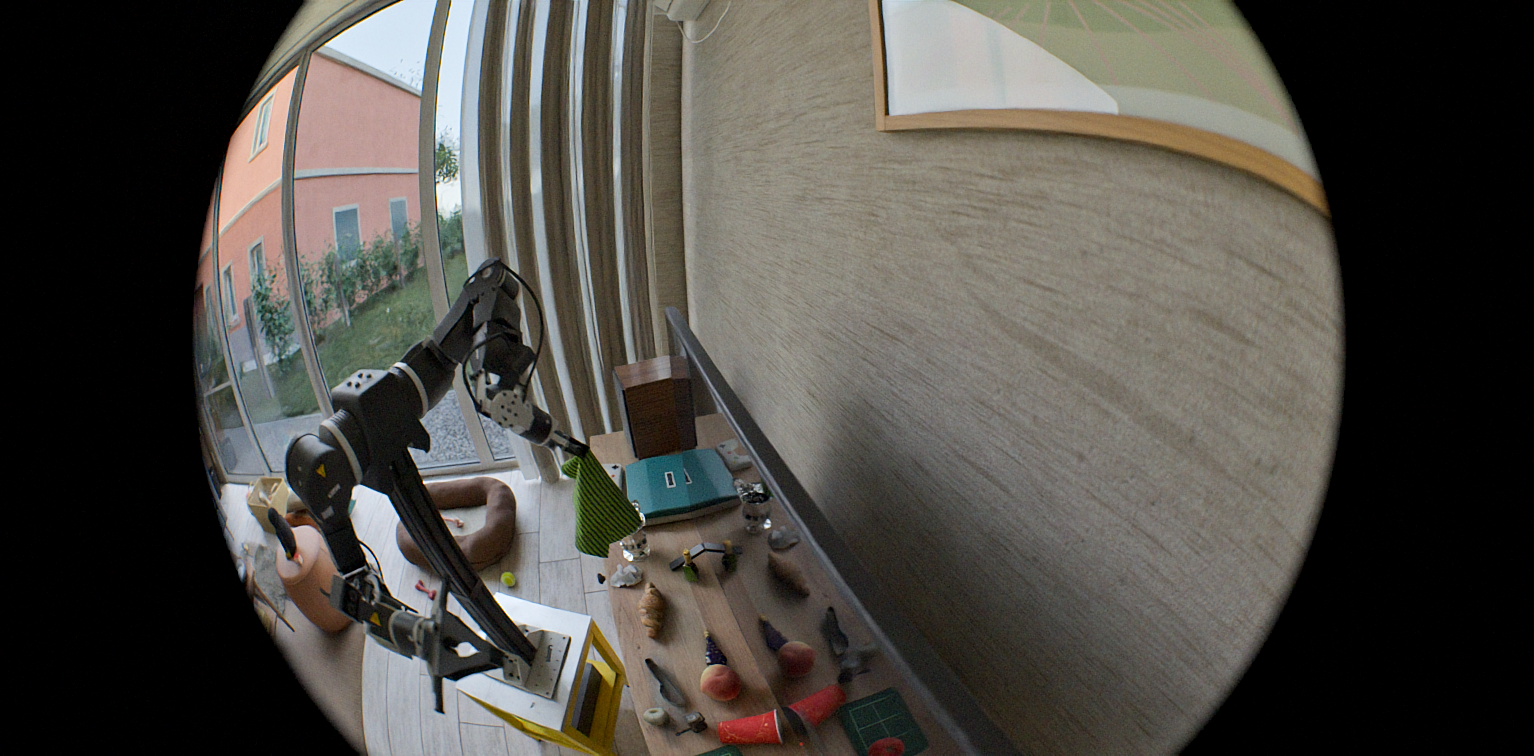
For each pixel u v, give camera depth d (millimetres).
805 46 678
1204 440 188
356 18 665
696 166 1581
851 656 250
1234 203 134
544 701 566
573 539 1623
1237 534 130
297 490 212
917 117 442
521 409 533
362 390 353
